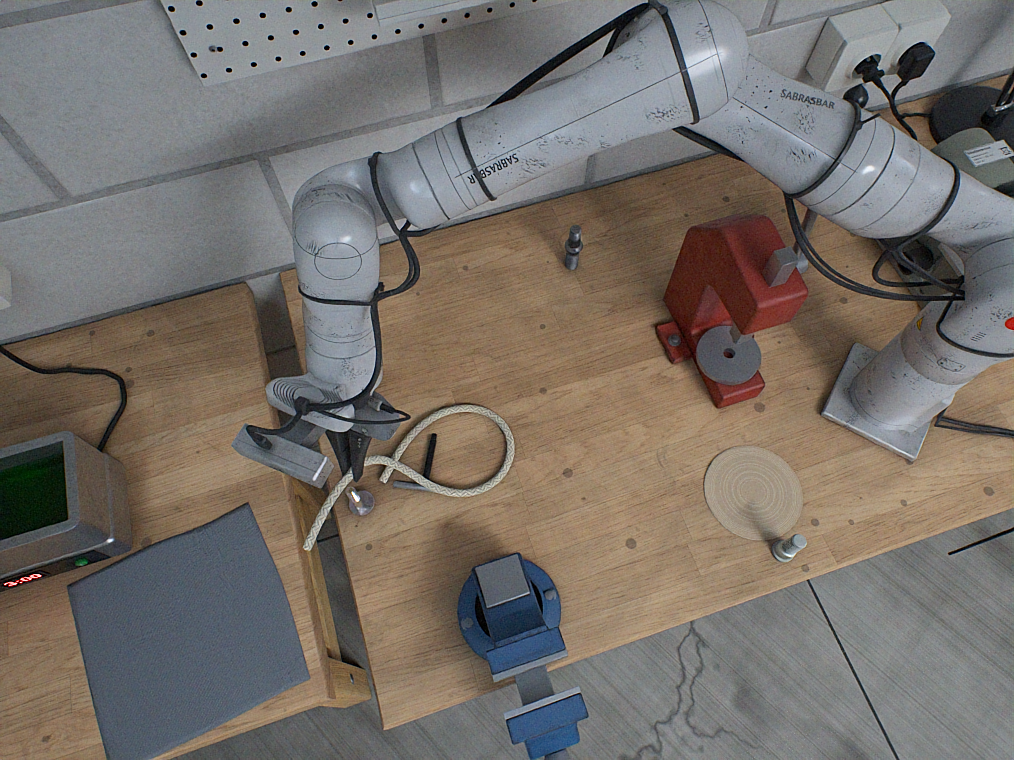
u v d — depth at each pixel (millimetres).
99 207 881
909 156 621
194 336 1039
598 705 1649
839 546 904
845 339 1029
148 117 794
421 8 643
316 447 1690
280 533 917
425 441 968
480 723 1635
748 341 978
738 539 909
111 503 877
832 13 991
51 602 883
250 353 1027
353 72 826
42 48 695
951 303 771
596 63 551
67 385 1007
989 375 1003
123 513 898
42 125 764
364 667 1687
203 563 900
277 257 1062
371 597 882
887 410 919
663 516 922
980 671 1675
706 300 937
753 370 959
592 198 1139
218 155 868
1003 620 1722
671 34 535
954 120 1175
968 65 1193
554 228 1115
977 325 726
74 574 897
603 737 1621
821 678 1670
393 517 924
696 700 1652
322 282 604
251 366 1018
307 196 604
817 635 1710
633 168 1145
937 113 1185
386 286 1073
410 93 878
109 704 833
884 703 1647
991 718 1634
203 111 809
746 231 825
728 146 658
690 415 981
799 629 1715
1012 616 1726
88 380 1010
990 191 676
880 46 991
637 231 1111
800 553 901
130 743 816
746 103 631
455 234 1112
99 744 817
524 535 913
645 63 544
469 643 847
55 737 821
